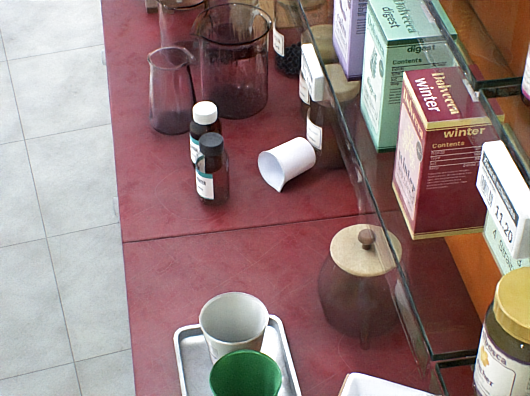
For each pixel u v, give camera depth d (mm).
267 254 1404
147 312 1323
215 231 1442
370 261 1234
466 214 891
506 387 726
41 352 2439
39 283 2612
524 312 695
